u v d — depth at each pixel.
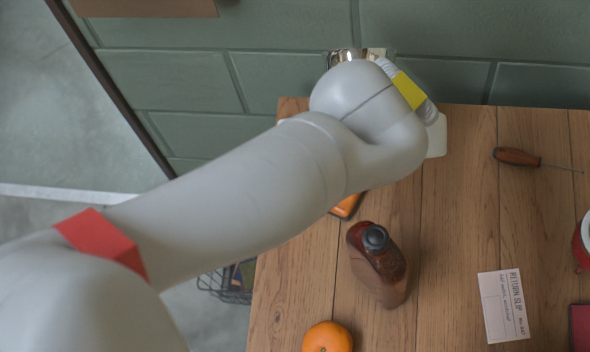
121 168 1.969
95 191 1.932
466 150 1.024
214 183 0.376
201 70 1.133
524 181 0.998
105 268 0.257
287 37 1.031
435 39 1.012
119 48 1.085
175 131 1.359
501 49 1.024
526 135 1.034
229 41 1.049
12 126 2.049
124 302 0.254
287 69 1.116
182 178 0.378
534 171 1.005
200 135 1.369
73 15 0.997
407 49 1.041
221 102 1.233
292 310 0.913
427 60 1.066
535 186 0.993
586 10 0.919
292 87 1.169
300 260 0.948
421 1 0.931
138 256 0.321
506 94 1.144
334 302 0.918
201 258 0.371
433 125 0.721
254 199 0.380
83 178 1.955
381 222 0.973
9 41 2.218
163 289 0.368
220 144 1.402
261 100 1.217
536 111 1.054
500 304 0.909
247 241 0.383
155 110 1.283
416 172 1.009
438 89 1.145
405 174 0.518
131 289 0.261
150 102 1.249
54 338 0.225
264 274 0.938
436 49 1.036
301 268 0.942
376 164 0.467
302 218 0.404
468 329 0.895
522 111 1.054
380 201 0.988
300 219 0.403
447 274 0.933
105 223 0.329
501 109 1.057
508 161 0.994
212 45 1.061
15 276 0.248
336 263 0.945
